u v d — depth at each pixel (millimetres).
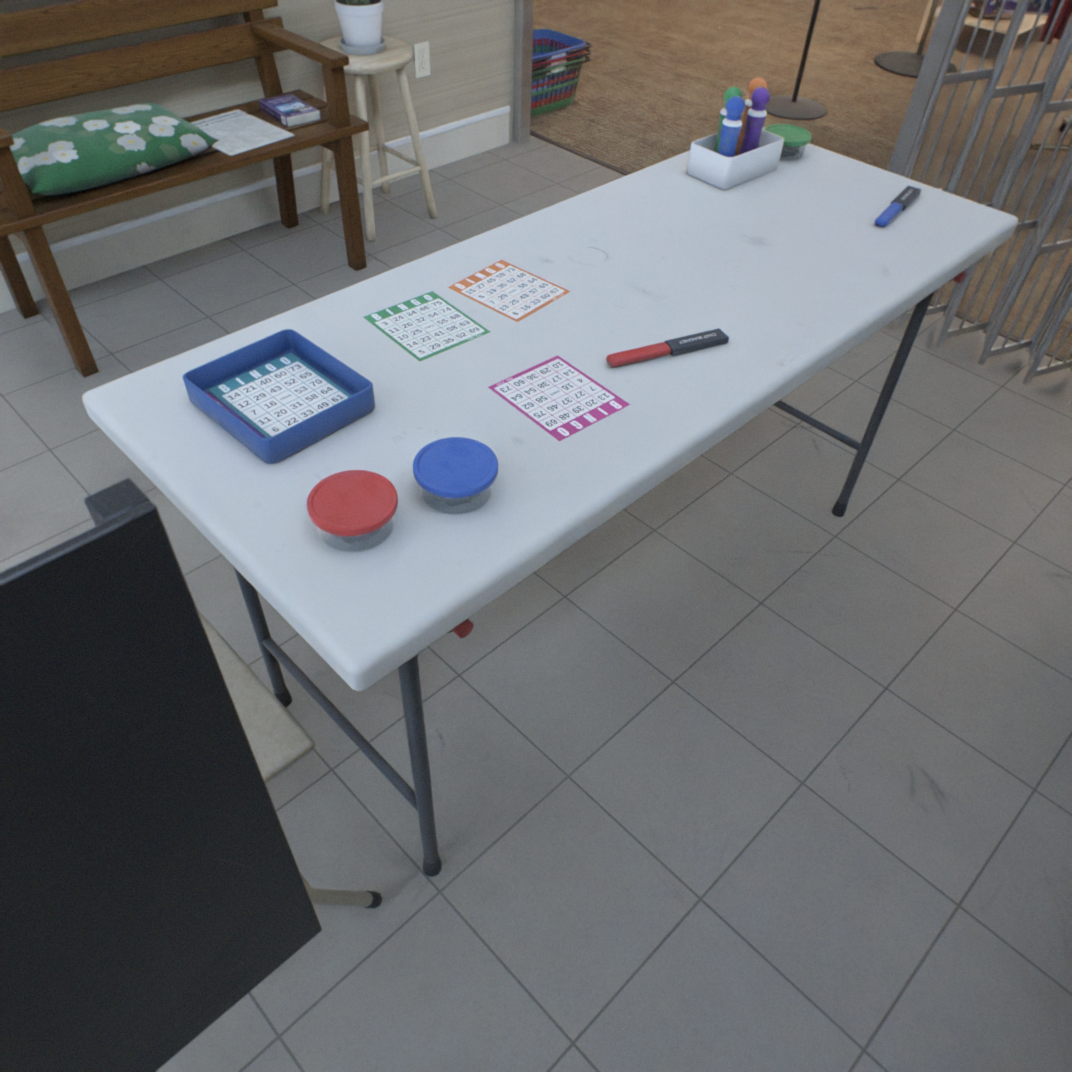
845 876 1431
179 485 971
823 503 2087
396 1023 1252
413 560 901
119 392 1088
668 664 1728
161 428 1040
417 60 3106
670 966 1321
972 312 2762
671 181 1610
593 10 5130
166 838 298
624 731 1614
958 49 4827
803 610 1842
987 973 1330
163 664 251
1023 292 2868
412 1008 1267
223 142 2380
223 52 2513
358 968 1303
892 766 1581
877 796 1537
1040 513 2089
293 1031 1240
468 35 3209
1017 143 2303
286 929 403
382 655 819
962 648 1784
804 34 4929
